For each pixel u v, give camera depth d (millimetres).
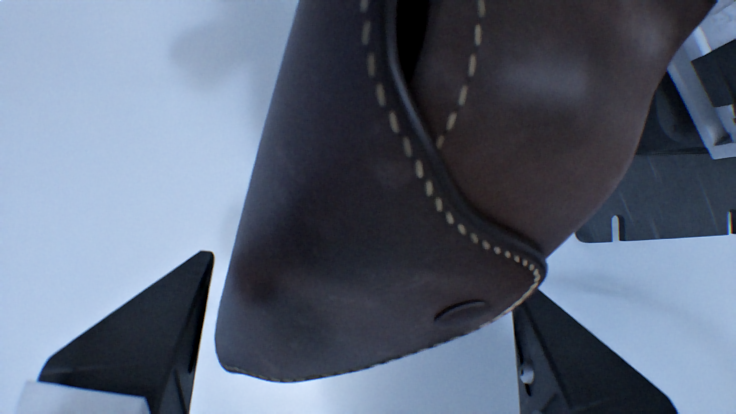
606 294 333
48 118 342
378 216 91
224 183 339
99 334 118
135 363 112
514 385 333
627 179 325
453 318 122
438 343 143
